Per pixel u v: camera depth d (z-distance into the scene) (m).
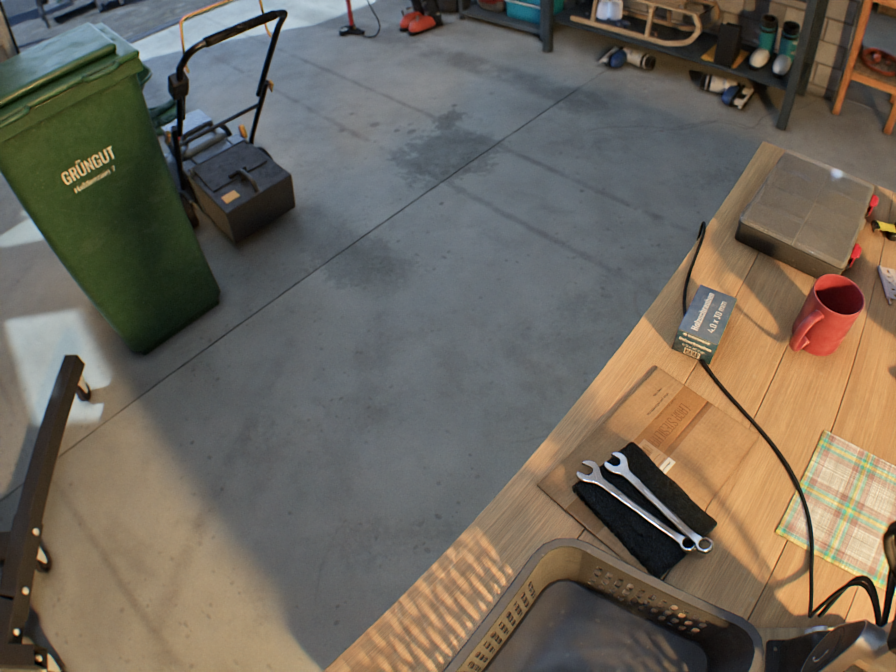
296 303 1.774
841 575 0.443
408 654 0.409
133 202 1.345
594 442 0.615
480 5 3.915
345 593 1.015
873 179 2.310
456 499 1.238
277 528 1.135
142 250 1.418
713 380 0.684
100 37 1.210
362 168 2.426
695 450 0.597
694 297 0.745
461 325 1.713
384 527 1.166
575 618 0.441
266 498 1.200
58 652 0.714
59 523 1.011
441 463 1.322
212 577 0.997
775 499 0.535
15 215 2.119
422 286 1.851
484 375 1.558
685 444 0.605
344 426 1.402
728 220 0.952
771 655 0.373
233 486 1.216
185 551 1.040
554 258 1.959
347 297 1.804
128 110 1.241
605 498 0.547
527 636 0.426
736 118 2.763
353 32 3.785
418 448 1.357
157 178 1.388
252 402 1.443
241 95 3.066
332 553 1.097
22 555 0.803
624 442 0.613
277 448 1.327
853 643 0.263
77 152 1.152
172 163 2.200
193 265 1.598
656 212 2.157
